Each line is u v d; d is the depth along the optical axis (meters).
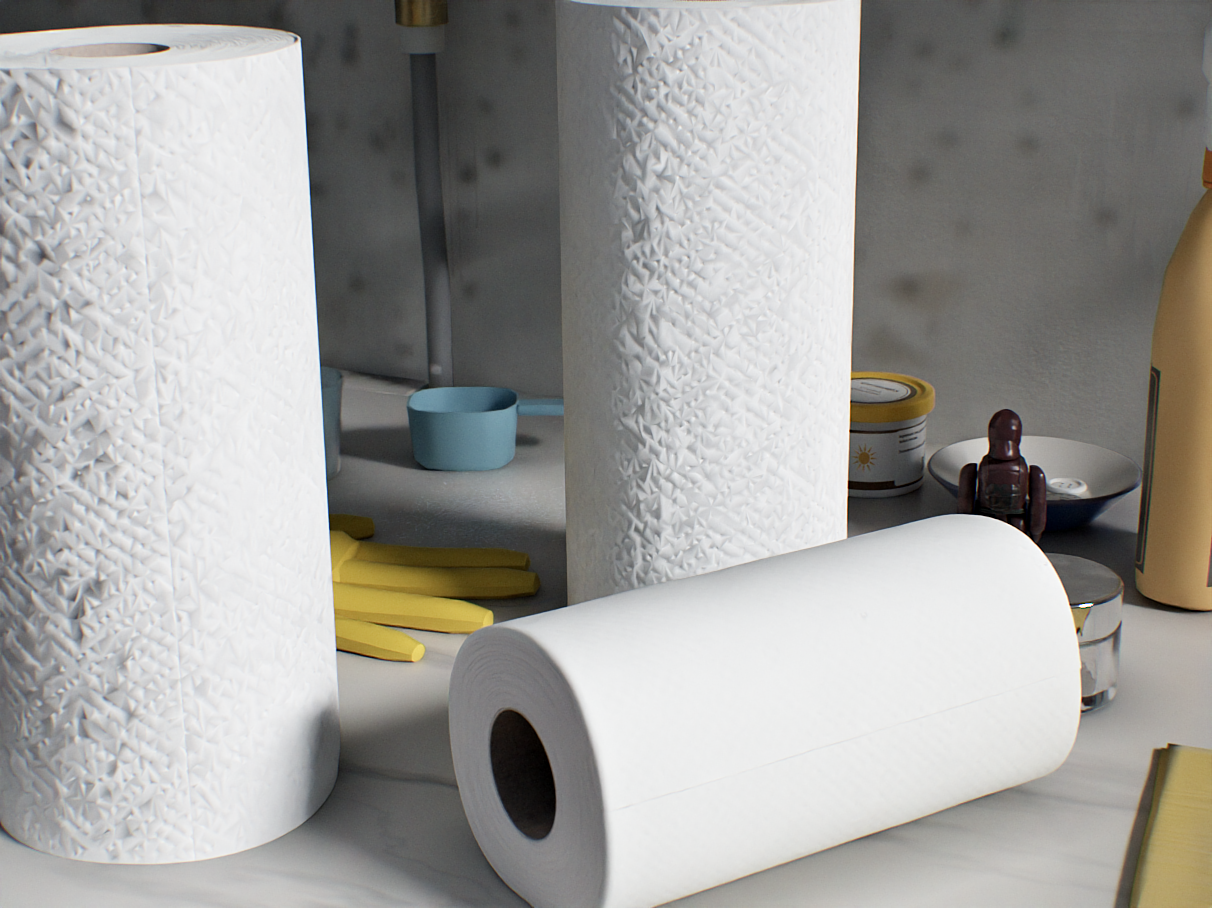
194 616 0.712
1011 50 1.115
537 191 1.264
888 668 0.703
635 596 0.707
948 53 1.131
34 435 0.692
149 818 0.731
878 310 1.190
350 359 1.360
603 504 0.887
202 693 0.721
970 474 0.931
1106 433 1.153
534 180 1.263
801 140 0.831
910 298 1.180
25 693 0.727
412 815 0.769
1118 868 0.726
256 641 0.727
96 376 0.681
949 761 0.720
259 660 0.730
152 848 0.735
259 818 0.746
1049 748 0.749
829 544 0.759
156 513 0.697
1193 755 0.801
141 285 0.673
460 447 1.145
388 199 1.312
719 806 0.669
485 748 0.711
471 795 0.728
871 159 1.167
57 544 0.702
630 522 0.879
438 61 1.268
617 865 0.652
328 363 1.369
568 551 0.932
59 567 0.705
